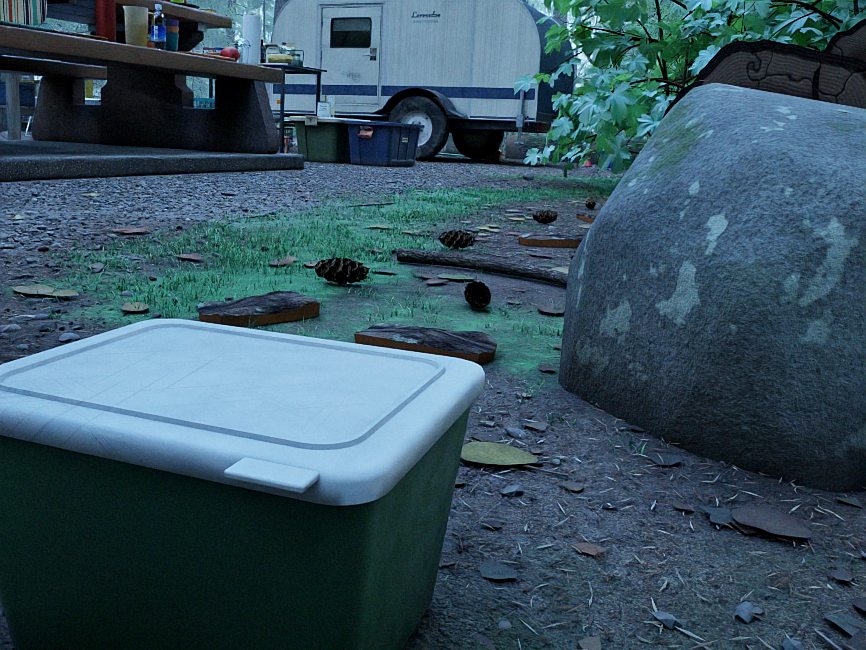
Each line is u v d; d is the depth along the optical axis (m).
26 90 7.191
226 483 0.290
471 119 7.682
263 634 0.313
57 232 1.802
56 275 1.308
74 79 5.183
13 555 0.349
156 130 4.984
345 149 6.302
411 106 7.657
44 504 0.332
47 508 0.332
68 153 3.646
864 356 0.615
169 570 0.320
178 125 4.914
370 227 2.198
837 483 0.627
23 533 0.342
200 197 2.806
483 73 7.552
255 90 4.662
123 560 0.327
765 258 0.635
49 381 0.354
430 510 0.381
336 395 0.357
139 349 0.411
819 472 0.629
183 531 0.311
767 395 0.639
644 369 0.742
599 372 0.801
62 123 5.265
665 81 3.519
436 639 0.411
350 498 0.279
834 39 1.581
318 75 6.649
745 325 0.642
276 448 0.295
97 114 5.138
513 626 0.432
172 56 4.002
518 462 0.641
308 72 6.490
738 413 0.658
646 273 0.741
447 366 0.412
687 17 4.612
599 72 4.085
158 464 0.298
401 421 0.330
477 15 7.467
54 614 0.352
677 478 0.633
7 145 4.301
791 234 0.630
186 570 0.316
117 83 5.031
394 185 4.018
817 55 1.599
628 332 0.762
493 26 7.430
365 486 0.280
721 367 0.662
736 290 0.647
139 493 0.312
